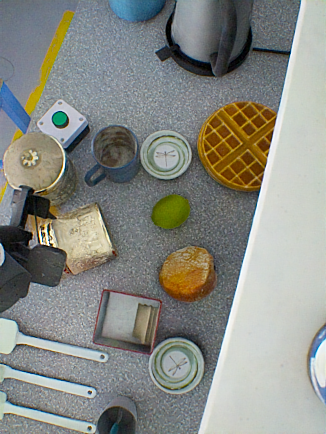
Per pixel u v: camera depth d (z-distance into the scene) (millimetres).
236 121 703
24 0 1800
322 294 296
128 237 703
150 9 749
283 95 336
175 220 655
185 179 722
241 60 741
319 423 280
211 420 280
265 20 783
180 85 754
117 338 669
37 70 1734
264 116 704
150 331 616
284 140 317
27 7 1793
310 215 307
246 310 294
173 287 619
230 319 304
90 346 670
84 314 679
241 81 757
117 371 664
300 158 314
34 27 1774
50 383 651
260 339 290
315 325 292
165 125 739
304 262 300
